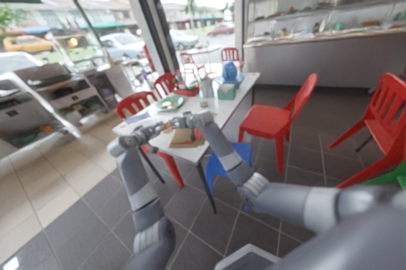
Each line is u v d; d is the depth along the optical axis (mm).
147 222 350
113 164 1622
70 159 1819
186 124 533
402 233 84
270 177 1200
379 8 2641
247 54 2350
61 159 1848
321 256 87
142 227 349
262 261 619
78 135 2311
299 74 2163
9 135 2216
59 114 2300
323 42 1804
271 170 1253
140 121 874
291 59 2090
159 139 691
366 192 184
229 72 982
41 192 1442
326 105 1949
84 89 2719
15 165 1892
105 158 1731
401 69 1627
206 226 974
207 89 962
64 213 1215
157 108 950
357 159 1216
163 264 280
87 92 2502
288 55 2077
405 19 2282
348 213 183
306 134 1552
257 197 359
